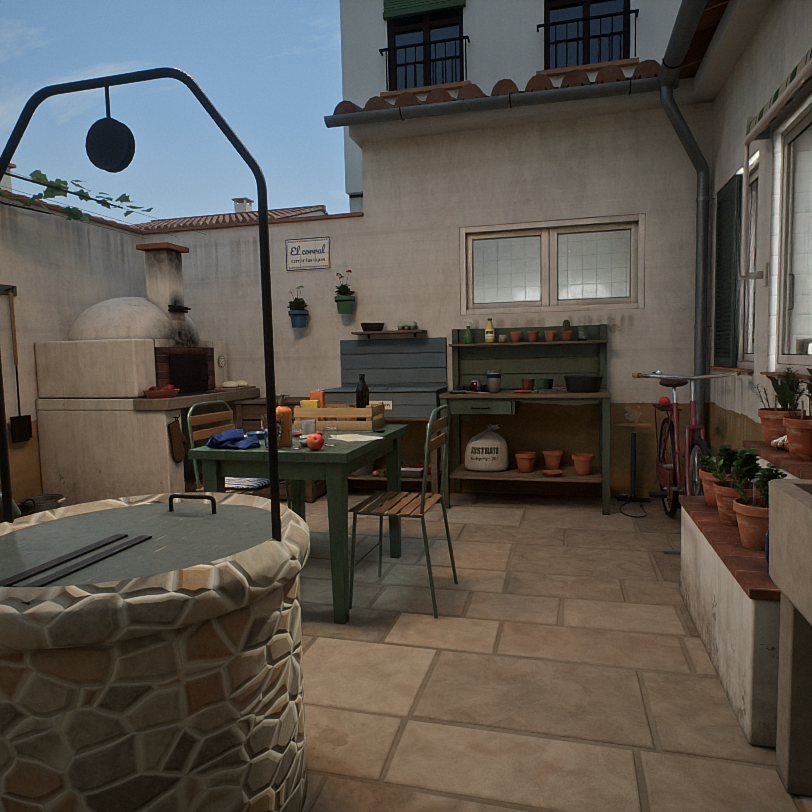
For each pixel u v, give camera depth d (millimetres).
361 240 5041
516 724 1868
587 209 4579
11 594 1115
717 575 2103
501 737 1807
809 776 1535
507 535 3797
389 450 3281
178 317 4795
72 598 1110
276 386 5351
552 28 6369
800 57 2705
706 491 2579
